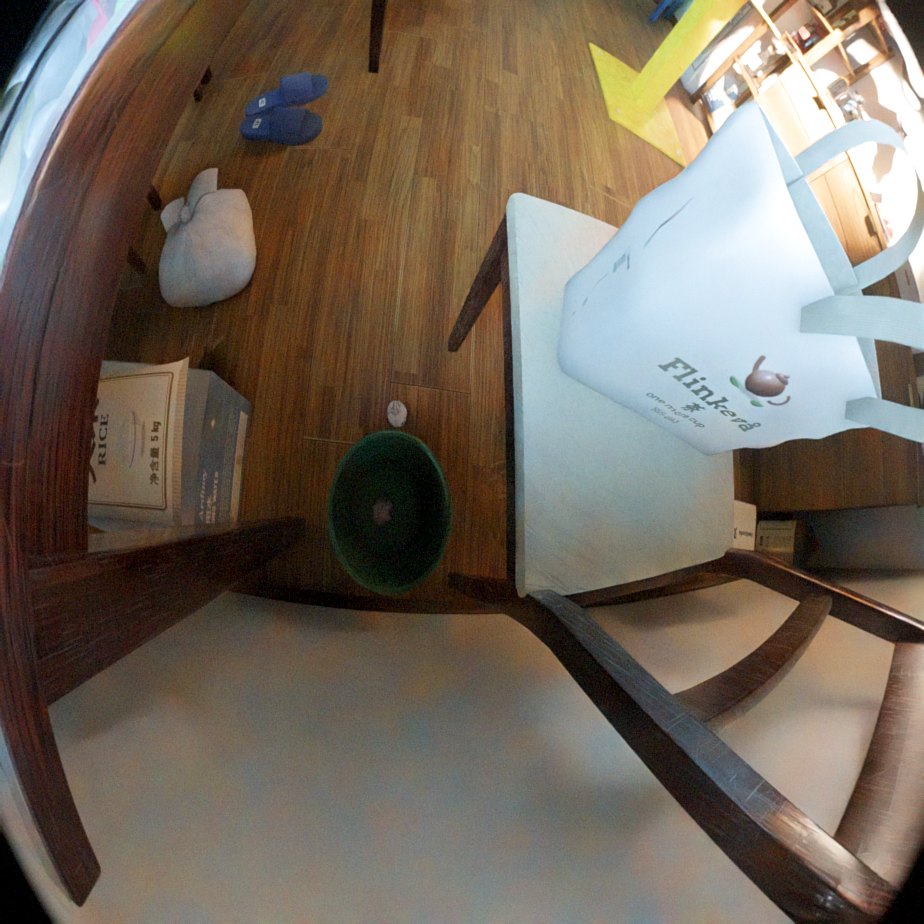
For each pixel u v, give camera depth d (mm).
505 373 456
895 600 318
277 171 732
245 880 102
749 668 222
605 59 1124
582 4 1182
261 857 123
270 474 699
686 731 153
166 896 59
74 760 77
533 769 254
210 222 530
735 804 98
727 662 402
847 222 540
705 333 228
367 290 783
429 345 815
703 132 1338
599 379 369
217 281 598
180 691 239
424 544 661
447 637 575
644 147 1122
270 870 117
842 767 108
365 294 781
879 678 162
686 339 245
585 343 334
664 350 274
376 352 780
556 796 218
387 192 812
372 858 152
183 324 649
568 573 375
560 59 1048
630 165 1076
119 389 361
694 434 407
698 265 189
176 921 51
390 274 800
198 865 93
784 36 567
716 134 159
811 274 126
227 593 571
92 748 102
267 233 721
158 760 145
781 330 183
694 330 231
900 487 416
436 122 866
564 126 1000
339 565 728
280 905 98
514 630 632
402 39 861
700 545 439
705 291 195
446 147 867
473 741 295
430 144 855
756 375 238
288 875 120
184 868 84
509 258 404
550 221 403
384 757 256
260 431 698
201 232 523
